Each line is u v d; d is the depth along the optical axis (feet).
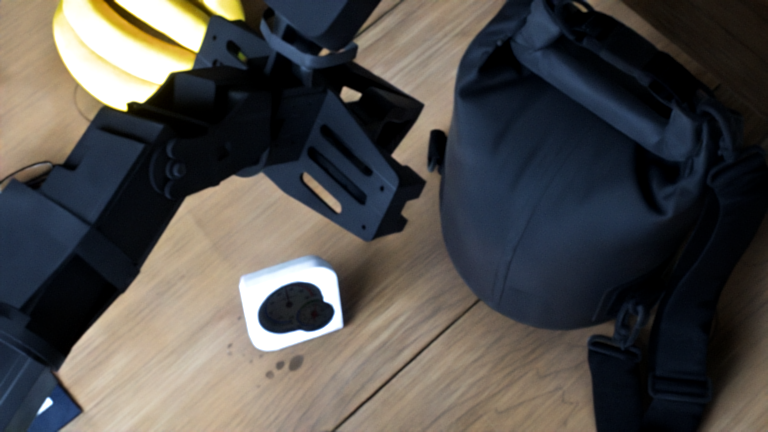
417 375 4.013
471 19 4.539
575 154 3.588
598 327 4.101
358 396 3.979
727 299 4.158
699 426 3.988
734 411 4.012
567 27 3.411
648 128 3.524
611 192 3.529
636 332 3.901
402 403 3.976
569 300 3.841
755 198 3.492
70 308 2.324
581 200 3.566
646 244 3.619
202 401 3.953
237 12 4.245
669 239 3.671
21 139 4.280
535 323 3.996
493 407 3.983
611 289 3.796
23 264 2.303
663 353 3.984
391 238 4.194
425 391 3.994
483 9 4.558
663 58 3.388
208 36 2.755
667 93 3.389
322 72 2.750
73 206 2.322
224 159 2.433
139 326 4.040
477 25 4.530
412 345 4.052
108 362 3.990
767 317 4.139
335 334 4.055
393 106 2.697
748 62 7.374
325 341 4.045
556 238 3.628
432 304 4.109
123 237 2.334
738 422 3.998
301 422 3.939
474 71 3.589
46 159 4.255
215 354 4.014
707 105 3.342
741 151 3.436
